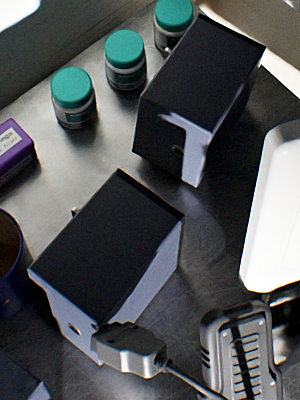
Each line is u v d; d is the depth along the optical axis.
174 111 0.839
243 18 1.220
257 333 0.752
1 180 0.921
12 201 0.924
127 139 0.965
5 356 0.727
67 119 0.951
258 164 0.949
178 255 0.855
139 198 0.800
